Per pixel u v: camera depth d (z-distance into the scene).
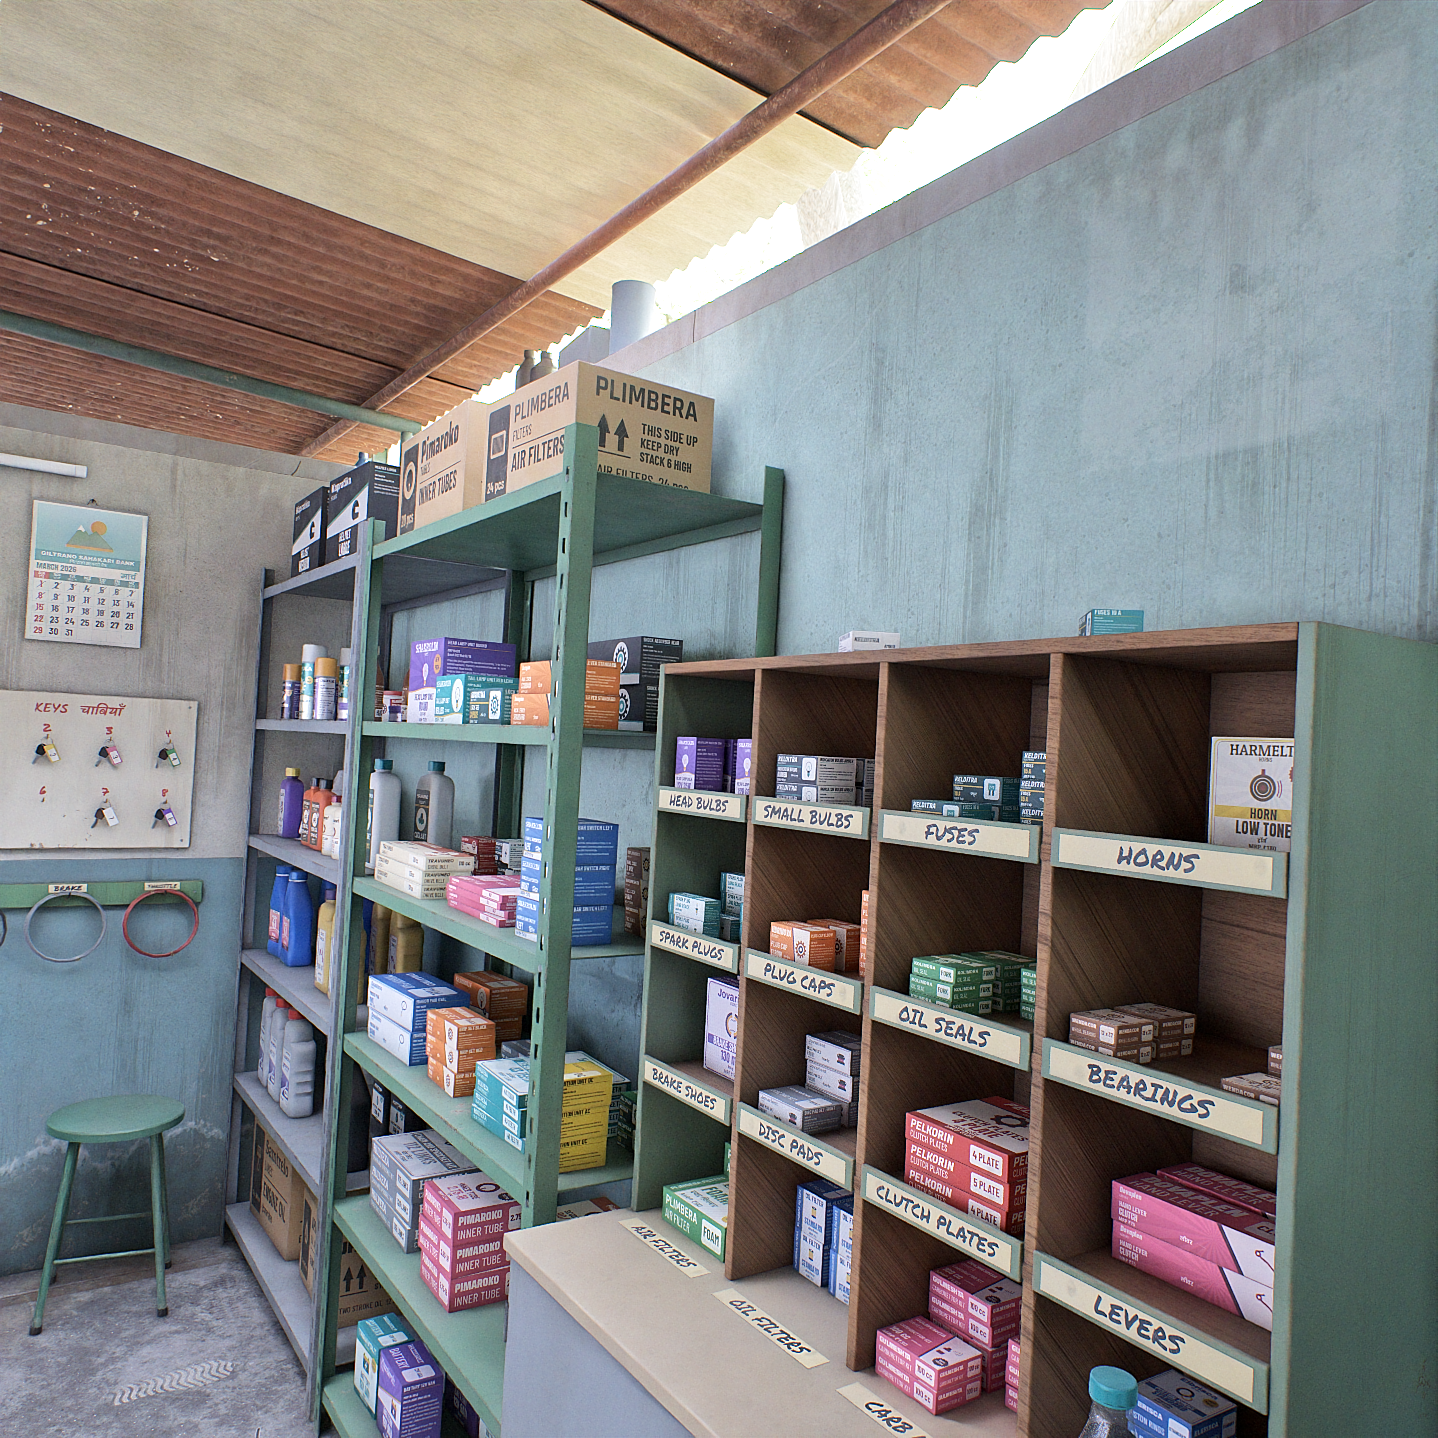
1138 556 1.227
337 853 2.621
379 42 1.725
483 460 2.029
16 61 1.892
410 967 2.630
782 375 1.787
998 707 1.290
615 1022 2.112
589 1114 1.648
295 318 2.888
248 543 3.180
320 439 3.868
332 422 3.750
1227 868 0.862
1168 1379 1.041
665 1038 1.578
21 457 2.851
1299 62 1.108
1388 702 0.878
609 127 1.912
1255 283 1.133
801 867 1.421
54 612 2.913
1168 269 1.216
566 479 1.575
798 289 1.765
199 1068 3.124
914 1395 1.134
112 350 3.016
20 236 2.596
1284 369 1.102
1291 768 0.982
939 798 1.239
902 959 1.211
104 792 2.972
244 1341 2.625
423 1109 1.909
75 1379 2.443
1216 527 1.153
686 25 1.649
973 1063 1.273
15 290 2.908
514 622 2.531
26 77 1.918
